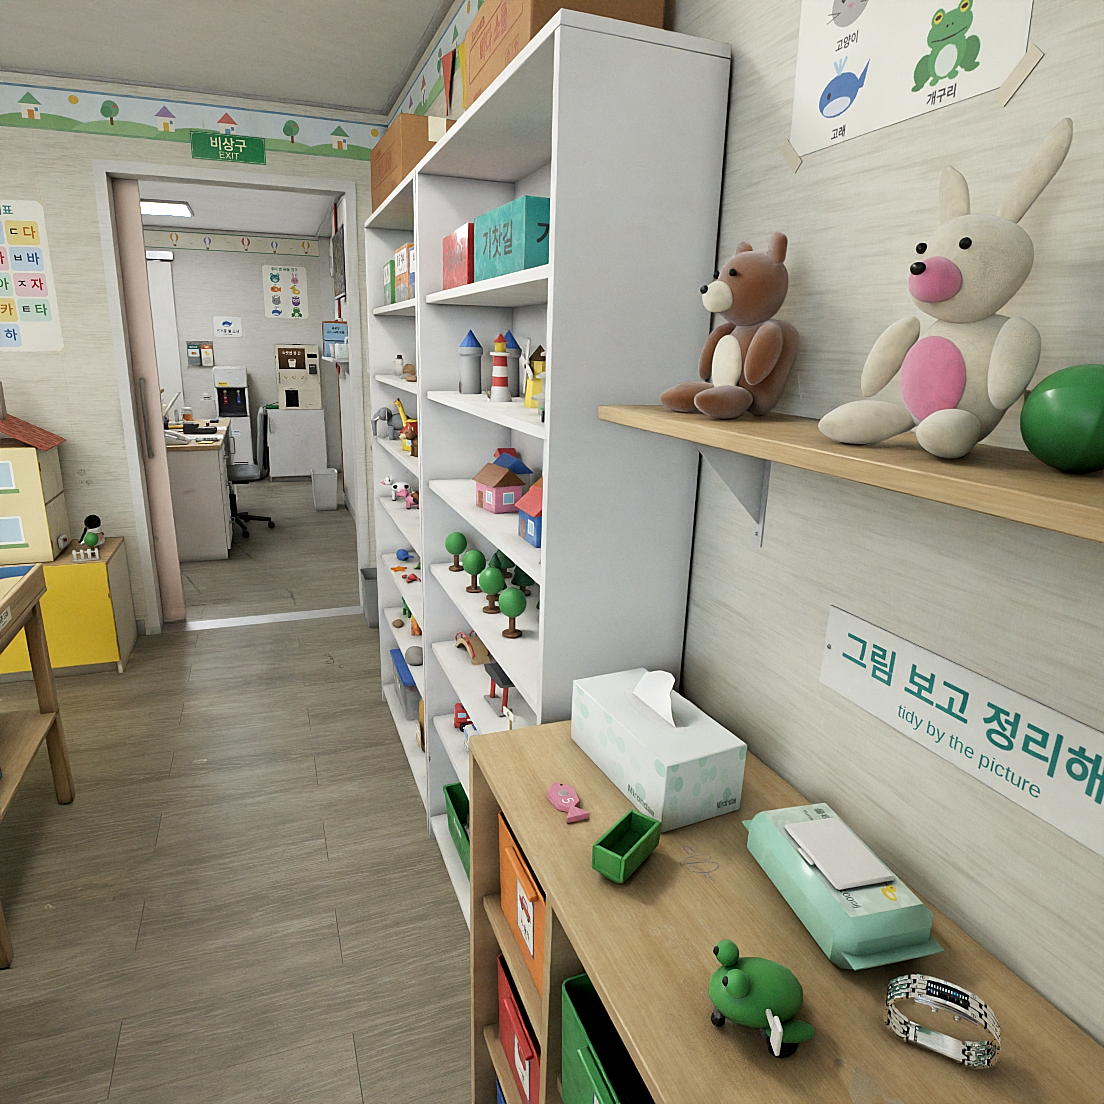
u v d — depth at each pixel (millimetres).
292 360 6990
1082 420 460
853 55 749
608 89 877
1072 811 592
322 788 2319
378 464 2632
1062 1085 537
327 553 4877
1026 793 630
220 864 1963
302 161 3166
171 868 1940
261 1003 1549
